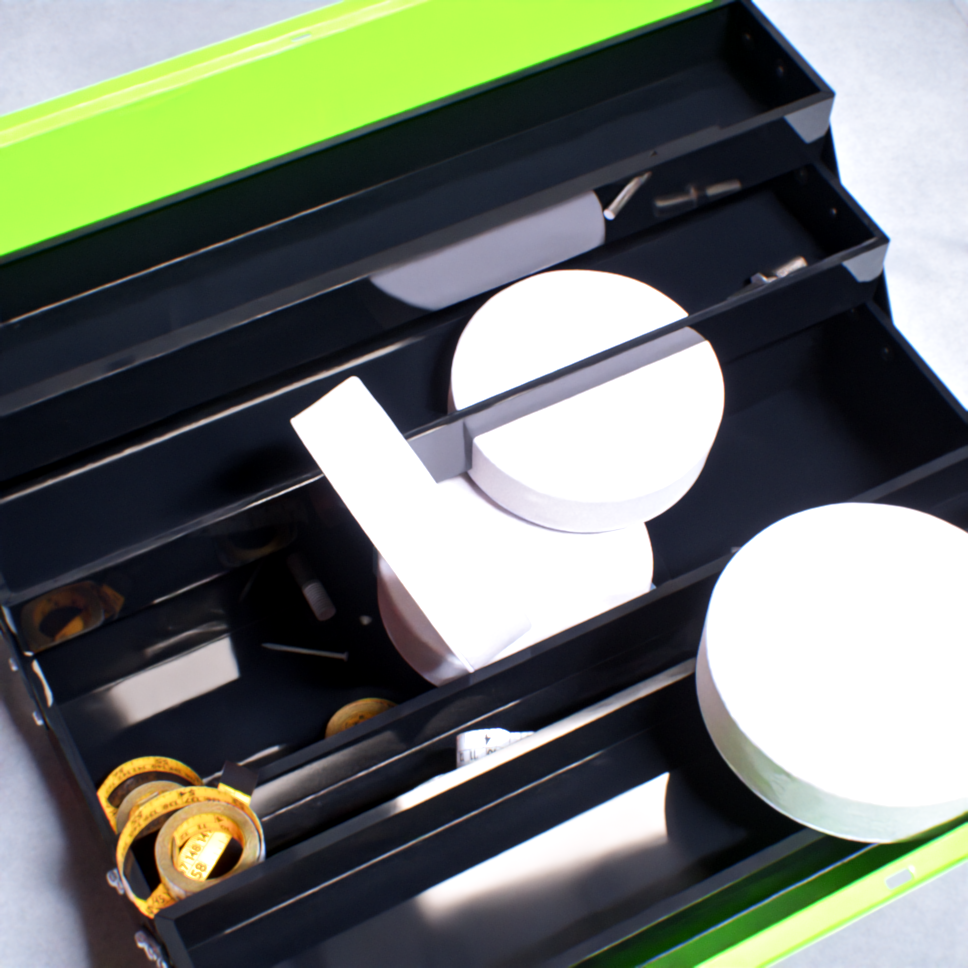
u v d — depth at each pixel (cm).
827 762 77.7
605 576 102.6
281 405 106.0
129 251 102.7
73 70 136.4
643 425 102.6
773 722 78.7
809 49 139.3
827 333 117.7
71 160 99.6
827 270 106.1
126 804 101.9
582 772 87.1
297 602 111.2
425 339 108.9
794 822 85.9
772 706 79.2
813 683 79.8
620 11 110.8
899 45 139.7
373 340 107.5
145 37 138.5
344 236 106.3
